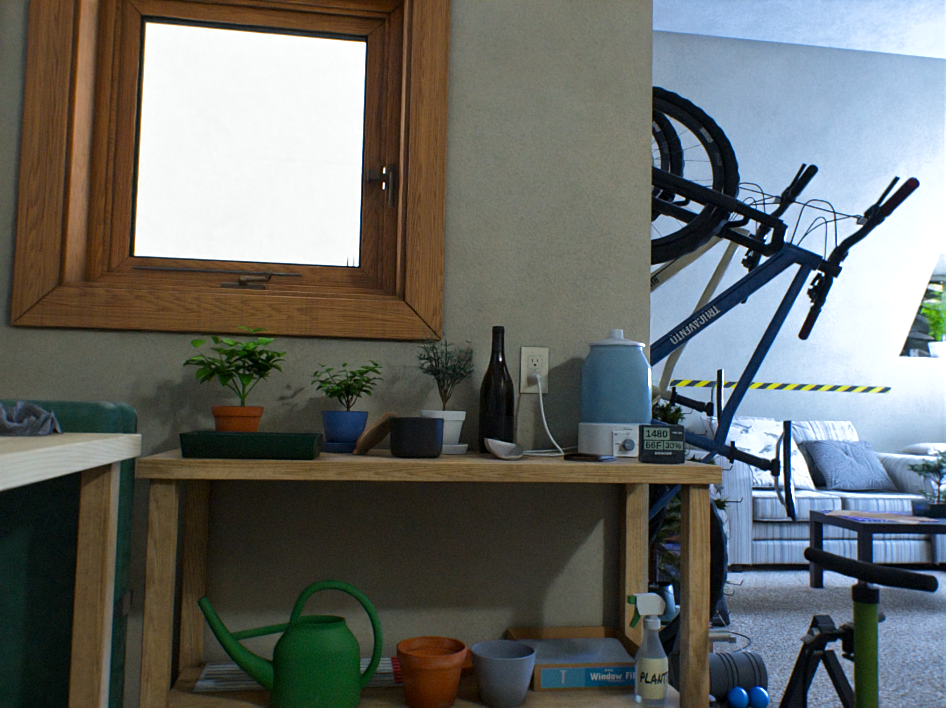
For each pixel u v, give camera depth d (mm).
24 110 1866
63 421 1303
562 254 2060
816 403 5642
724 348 5336
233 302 1911
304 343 1948
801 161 4777
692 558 1614
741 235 2423
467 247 2024
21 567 1281
